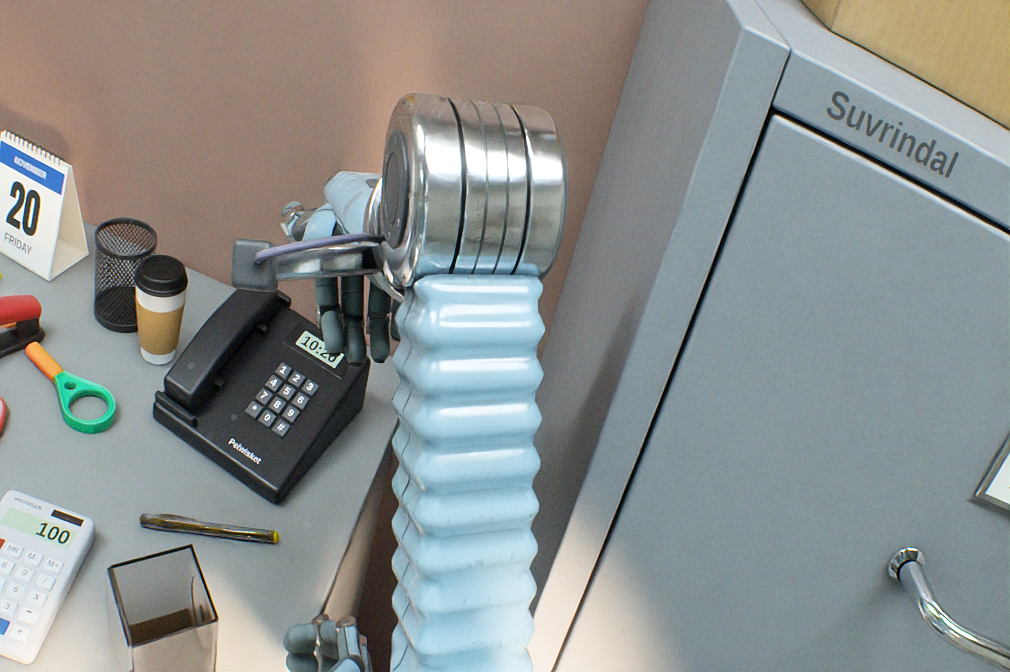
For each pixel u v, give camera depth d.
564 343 0.755
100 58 1.005
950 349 0.337
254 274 0.323
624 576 0.415
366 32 0.946
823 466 0.371
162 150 1.048
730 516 0.390
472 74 0.950
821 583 0.399
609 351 0.429
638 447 0.381
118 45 0.994
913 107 0.306
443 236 0.303
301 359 0.945
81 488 0.762
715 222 0.331
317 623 0.552
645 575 0.412
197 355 0.871
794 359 0.351
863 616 0.405
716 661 0.431
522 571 0.338
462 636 0.327
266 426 0.875
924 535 0.379
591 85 0.935
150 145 1.048
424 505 0.318
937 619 0.356
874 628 0.407
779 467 0.374
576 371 0.573
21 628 0.611
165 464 0.829
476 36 0.931
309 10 0.944
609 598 0.422
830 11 0.424
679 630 0.425
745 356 0.353
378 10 0.933
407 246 0.306
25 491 0.732
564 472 0.479
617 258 0.510
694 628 0.423
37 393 0.831
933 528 0.376
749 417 0.366
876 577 0.393
